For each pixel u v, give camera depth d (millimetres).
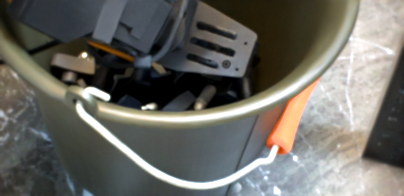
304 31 877
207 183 795
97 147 821
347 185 967
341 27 774
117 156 822
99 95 719
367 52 1067
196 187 784
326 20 801
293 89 736
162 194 883
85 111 710
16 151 963
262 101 727
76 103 711
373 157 981
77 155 867
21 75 729
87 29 750
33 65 736
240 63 871
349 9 786
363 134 1004
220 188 913
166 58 887
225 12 1000
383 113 920
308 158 982
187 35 883
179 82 961
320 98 1026
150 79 991
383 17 1098
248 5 972
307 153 986
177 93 966
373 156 980
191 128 714
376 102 1029
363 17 1096
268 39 965
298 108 889
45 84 722
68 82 976
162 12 775
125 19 760
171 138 779
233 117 719
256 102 726
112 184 882
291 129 874
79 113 705
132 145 795
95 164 858
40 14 731
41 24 734
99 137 801
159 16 775
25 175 948
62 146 883
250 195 953
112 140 724
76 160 881
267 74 982
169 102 972
